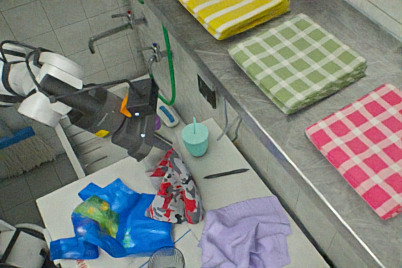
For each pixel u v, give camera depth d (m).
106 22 1.836
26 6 1.594
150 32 1.740
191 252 1.031
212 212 1.075
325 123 0.508
